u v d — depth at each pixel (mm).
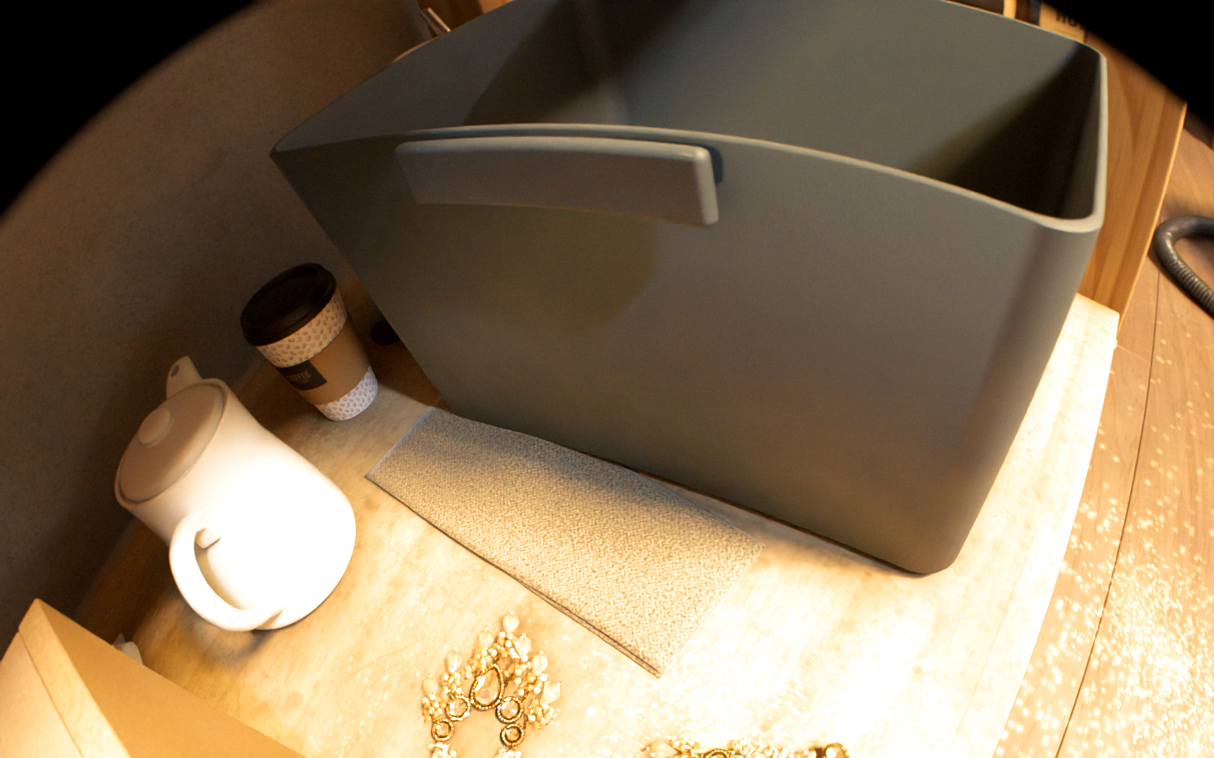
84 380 370
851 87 301
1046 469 353
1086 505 540
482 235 241
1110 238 331
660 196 175
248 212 410
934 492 272
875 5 234
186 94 283
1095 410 360
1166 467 540
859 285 191
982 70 244
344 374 401
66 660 152
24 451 350
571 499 386
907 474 271
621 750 341
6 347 291
